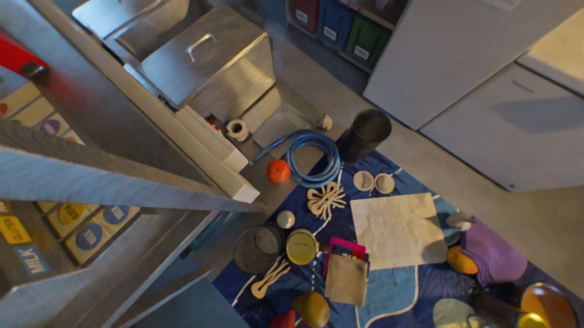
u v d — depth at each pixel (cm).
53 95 31.4
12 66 30.4
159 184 13.8
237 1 219.0
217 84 51.6
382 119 48.9
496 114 111.6
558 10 69.8
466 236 54.7
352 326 50.9
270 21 208.5
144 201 13.7
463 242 53.5
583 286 129.3
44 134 8.5
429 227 57.8
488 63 94.8
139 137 29.2
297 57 192.9
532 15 74.6
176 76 50.1
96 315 22.4
